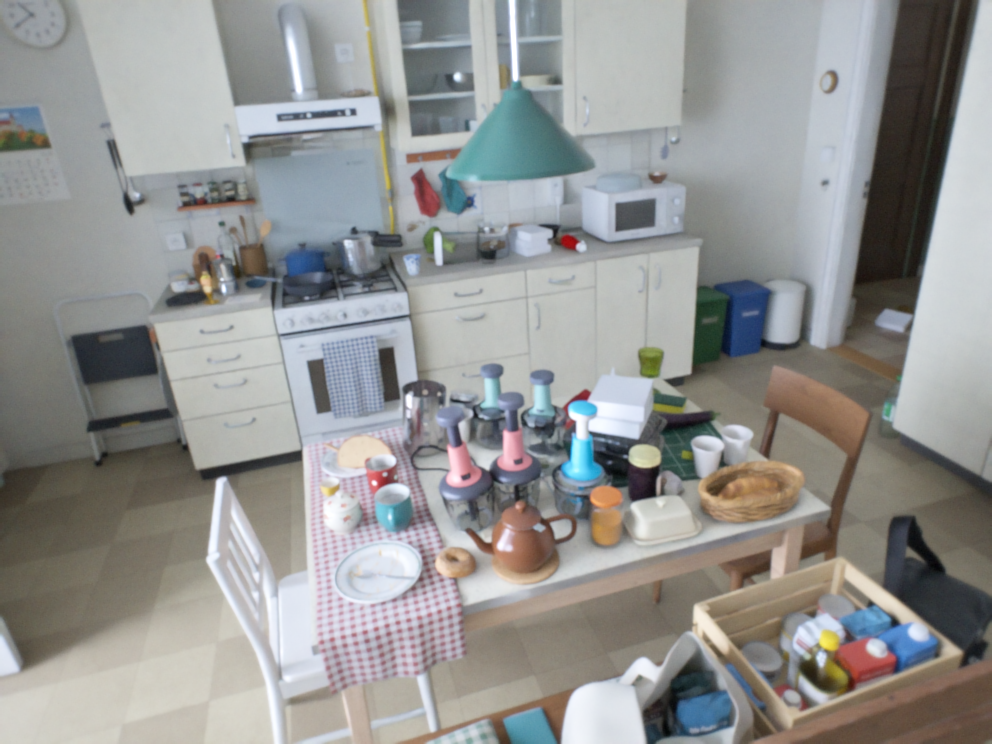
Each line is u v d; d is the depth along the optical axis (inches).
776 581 57.82
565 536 56.22
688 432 71.58
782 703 46.65
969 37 187.65
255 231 131.87
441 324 126.60
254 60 121.07
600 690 48.90
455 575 54.01
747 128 154.66
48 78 113.35
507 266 125.19
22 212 119.59
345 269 128.88
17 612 97.05
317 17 121.38
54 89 114.16
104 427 131.58
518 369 135.15
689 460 68.89
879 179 197.18
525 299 129.70
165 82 107.16
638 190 133.88
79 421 136.18
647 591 92.87
